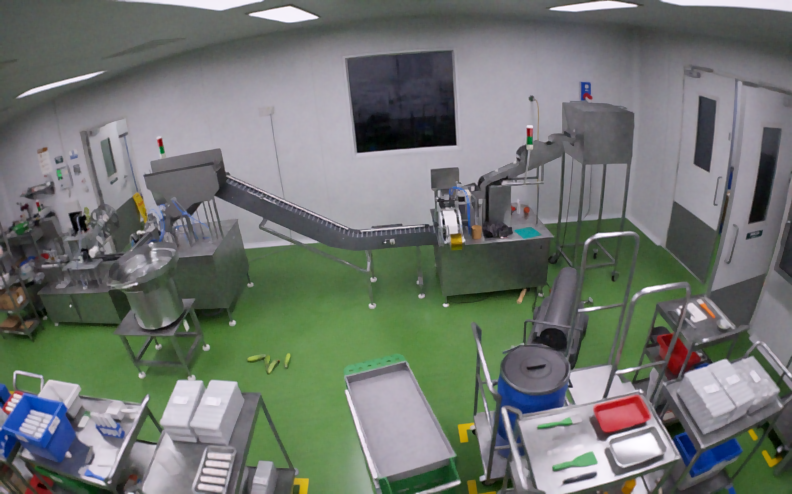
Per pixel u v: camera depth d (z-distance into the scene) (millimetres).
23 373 1796
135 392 3037
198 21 2070
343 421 2821
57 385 1759
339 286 4489
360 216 5415
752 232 2455
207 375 3282
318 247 5364
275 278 4732
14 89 1851
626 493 1524
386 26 4405
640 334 3279
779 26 1479
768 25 1594
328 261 5009
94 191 5095
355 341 3646
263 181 5165
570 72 4650
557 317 2914
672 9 2132
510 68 4640
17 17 646
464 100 4809
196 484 1409
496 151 5090
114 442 1583
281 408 2948
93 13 1014
